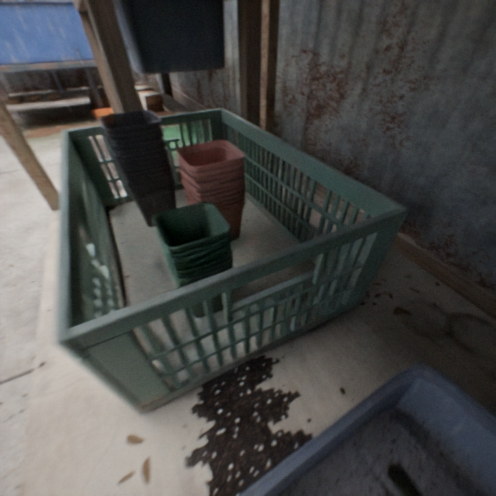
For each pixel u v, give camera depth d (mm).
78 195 445
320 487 210
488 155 483
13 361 605
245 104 885
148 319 224
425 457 224
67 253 268
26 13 1546
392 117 621
